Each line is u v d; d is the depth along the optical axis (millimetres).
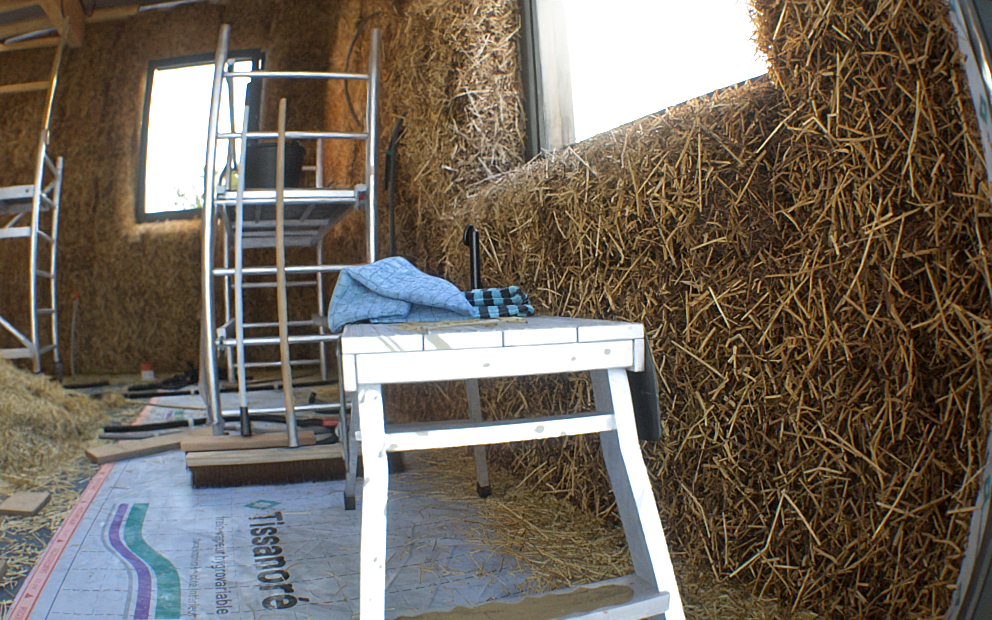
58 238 3496
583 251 1127
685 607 814
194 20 3747
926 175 512
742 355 807
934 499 497
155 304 3770
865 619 567
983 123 345
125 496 1301
